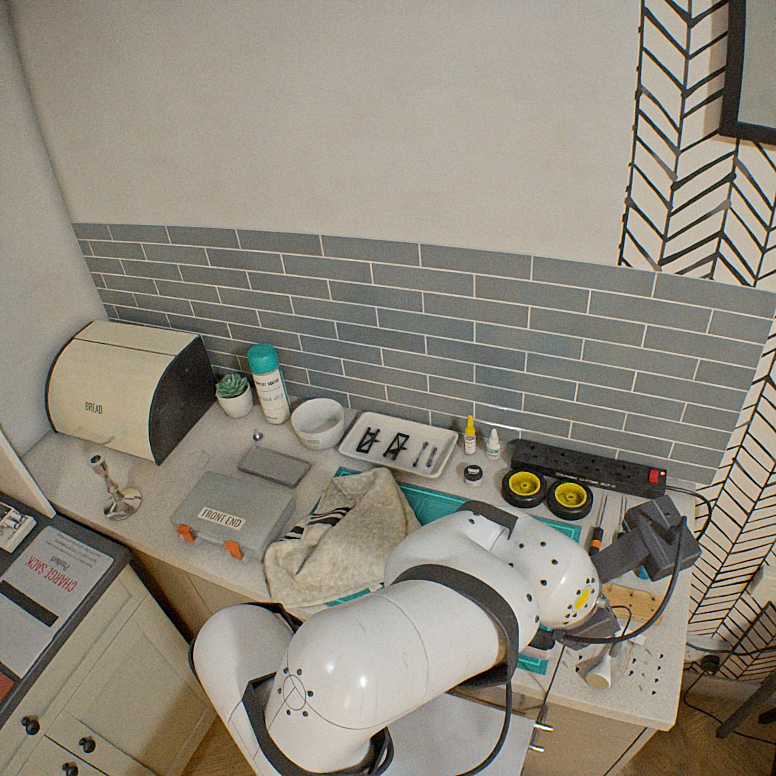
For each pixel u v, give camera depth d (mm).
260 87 897
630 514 496
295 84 870
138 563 1231
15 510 1150
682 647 798
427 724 753
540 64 711
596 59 676
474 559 400
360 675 287
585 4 634
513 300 968
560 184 810
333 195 981
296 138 936
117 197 1195
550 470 1088
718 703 1466
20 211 1167
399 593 347
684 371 912
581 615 471
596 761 956
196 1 827
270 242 1102
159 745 1304
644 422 1011
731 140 664
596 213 815
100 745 1086
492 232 907
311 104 884
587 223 831
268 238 1098
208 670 374
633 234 811
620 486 1040
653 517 489
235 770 1482
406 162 888
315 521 1035
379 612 323
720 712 1442
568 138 762
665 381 940
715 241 761
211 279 1236
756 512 1028
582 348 972
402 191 924
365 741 306
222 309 1283
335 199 985
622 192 778
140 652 1203
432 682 318
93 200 1232
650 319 882
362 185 946
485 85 760
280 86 882
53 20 940
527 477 1086
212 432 1305
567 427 1094
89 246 1339
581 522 1011
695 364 895
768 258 738
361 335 1162
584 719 846
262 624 397
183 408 1280
